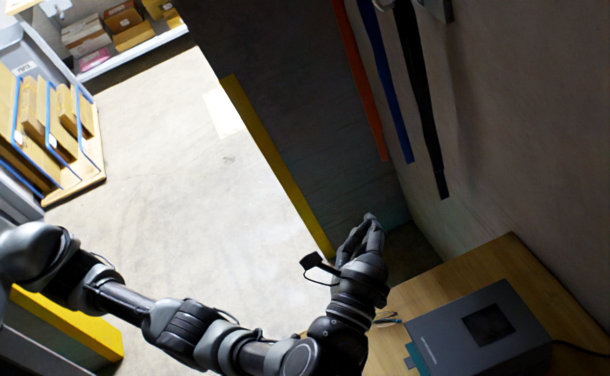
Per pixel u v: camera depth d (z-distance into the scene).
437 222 1.883
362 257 0.690
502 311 0.895
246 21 1.499
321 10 1.551
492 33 0.783
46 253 1.031
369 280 0.658
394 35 1.227
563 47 0.636
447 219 1.708
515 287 1.066
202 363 0.847
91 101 3.850
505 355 0.846
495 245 1.142
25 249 1.000
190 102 3.586
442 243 2.000
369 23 1.138
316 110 1.792
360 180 2.097
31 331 2.069
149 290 2.592
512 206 1.084
